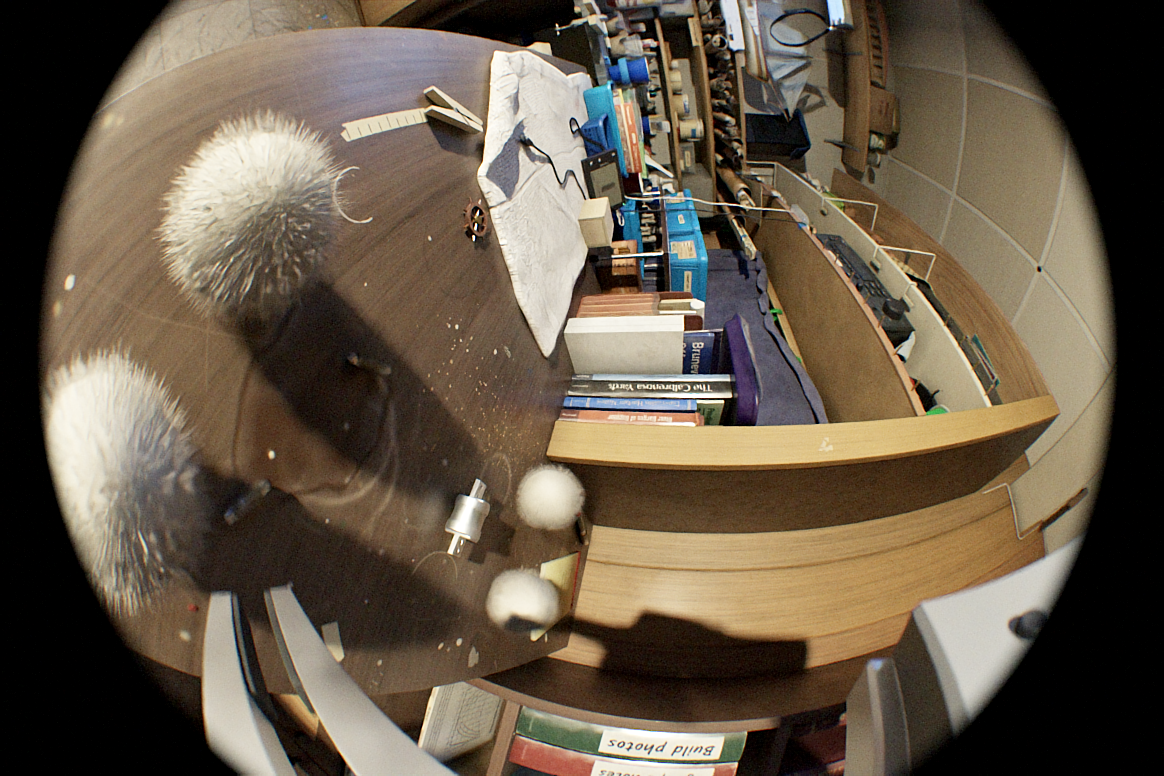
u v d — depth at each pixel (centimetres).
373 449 16.0
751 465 34.2
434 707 22.4
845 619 35.4
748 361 41.8
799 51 70.9
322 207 7.7
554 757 17.3
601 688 31.1
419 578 17.7
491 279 29.4
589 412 47.0
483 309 28.2
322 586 10.4
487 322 28.9
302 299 11.7
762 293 91.1
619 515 58.5
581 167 58.5
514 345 34.1
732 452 35.9
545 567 38.8
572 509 30.8
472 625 22.4
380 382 16.9
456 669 18.5
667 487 43.0
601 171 60.9
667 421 42.8
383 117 14.5
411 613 16.0
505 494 31.1
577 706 23.0
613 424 43.2
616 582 58.4
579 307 57.8
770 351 78.0
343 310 14.2
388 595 14.6
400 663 13.3
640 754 16.3
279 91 7.2
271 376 10.0
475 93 23.5
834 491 37.3
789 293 88.5
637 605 53.6
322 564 10.9
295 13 28.1
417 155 18.3
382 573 14.7
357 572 12.9
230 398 7.9
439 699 23.9
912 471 30.0
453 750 20.6
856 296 49.0
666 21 79.2
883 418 38.7
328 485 12.5
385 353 17.3
